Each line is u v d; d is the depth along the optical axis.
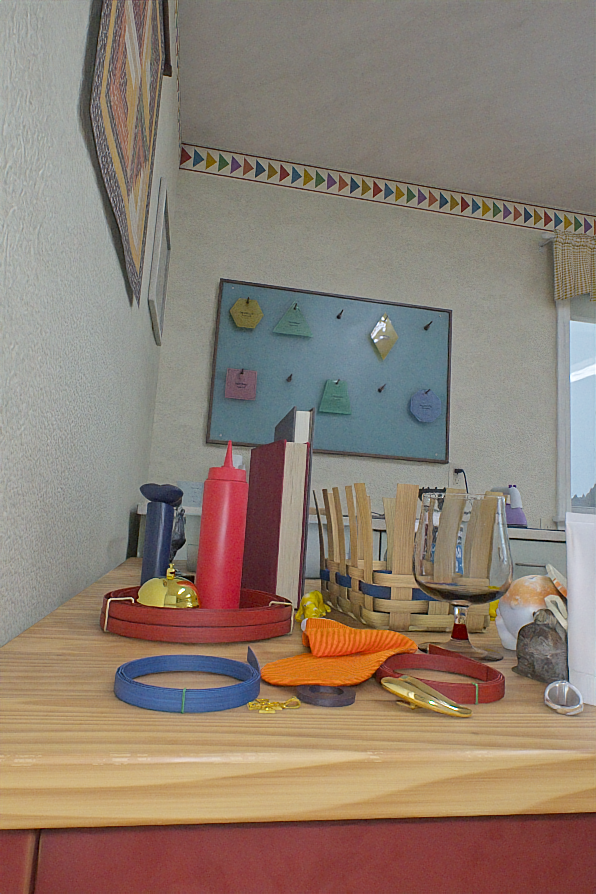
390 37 1.731
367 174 2.396
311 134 2.185
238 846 0.306
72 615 0.606
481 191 2.478
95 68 0.635
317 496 2.176
